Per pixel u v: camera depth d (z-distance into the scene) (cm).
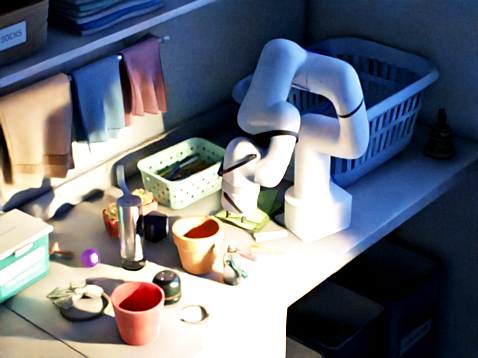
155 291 218.0
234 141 217.0
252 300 229.1
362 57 306.2
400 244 320.9
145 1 229.0
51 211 257.7
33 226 232.1
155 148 279.1
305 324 306.8
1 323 222.9
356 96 224.4
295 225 250.1
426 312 307.0
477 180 295.9
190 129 287.4
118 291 217.1
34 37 210.4
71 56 214.6
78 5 218.7
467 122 290.6
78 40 218.5
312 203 247.9
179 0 237.7
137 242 235.3
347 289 302.8
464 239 307.1
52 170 242.1
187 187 258.9
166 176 266.8
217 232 237.8
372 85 297.1
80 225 255.5
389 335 303.2
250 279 235.7
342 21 306.0
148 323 212.4
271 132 214.6
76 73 241.0
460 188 300.9
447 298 320.2
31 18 207.2
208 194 266.4
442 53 287.3
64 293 229.6
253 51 299.6
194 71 283.3
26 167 235.2
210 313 225.3
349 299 303.8
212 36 284.1
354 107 225.4
